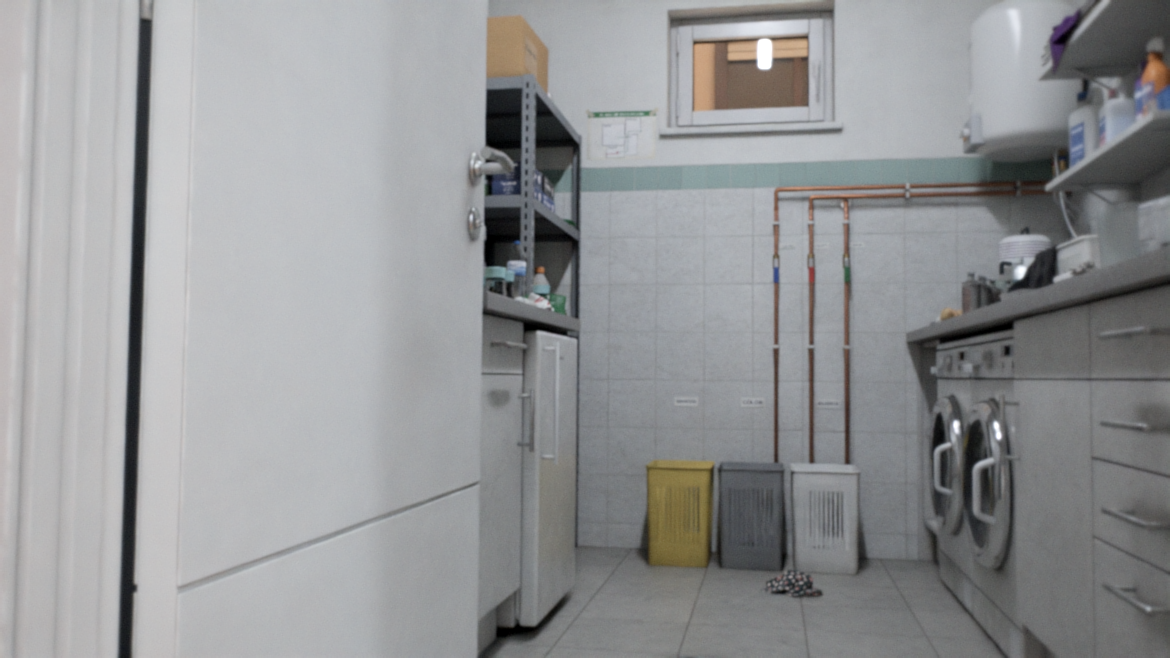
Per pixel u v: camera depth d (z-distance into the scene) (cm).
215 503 82.7
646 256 424.8
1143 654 157.9
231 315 85.2
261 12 90.2
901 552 399.3
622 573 365.5
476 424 156.3
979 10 404.6
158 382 79.0
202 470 80.8
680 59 436.1
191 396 79.3
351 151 109.6
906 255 404.9
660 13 429.2
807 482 371.4
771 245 415.2
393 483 121.8
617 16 432.7
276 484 92.9
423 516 132.4
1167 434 148.4
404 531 125.5
